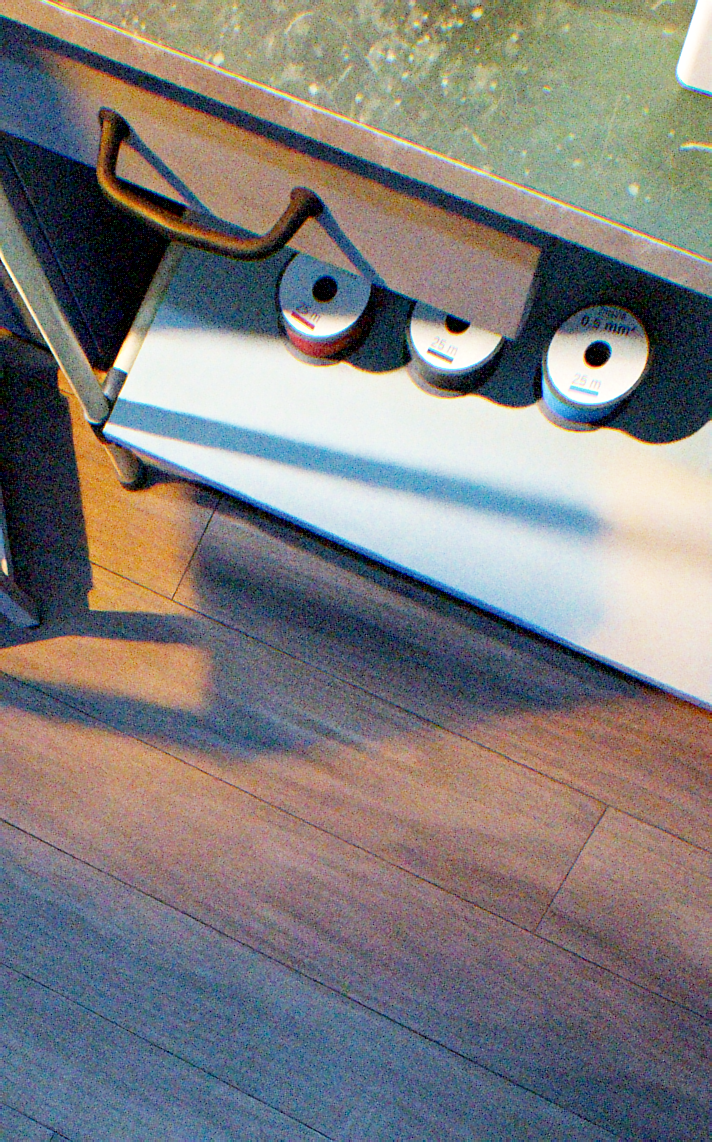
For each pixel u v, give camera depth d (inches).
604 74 18.21
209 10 19.36
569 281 41.71
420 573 43.92
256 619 53.05
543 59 18.37
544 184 18.57
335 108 19.11
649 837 50.48
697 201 18.13
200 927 55.24
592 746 50.56
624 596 42.49
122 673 54.67
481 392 42.76
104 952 56.40
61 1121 57.88
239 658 53.42
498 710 51.23
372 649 52.10
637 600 42.41
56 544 54.66
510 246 21.59
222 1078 55.84
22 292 36.36
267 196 23.91
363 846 53.16
